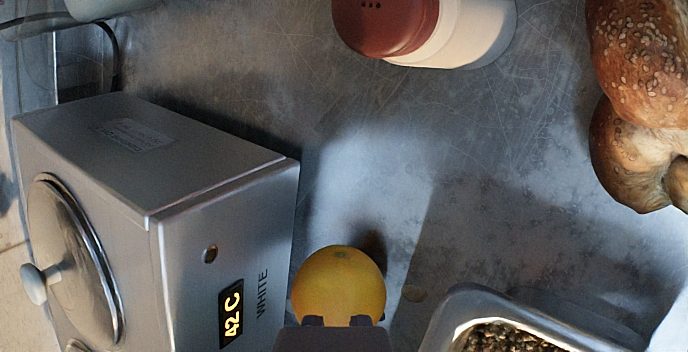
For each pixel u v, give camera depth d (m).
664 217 0.206
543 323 0.195
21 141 0.311
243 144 0.324
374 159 0.297
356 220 0.319
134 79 0.417
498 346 0.257
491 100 0.244
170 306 0.242
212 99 0.362
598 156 0.191
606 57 0.155
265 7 0.307
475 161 0.260
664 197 0.183
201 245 0.249
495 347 0.257
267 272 0.322
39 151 0.289
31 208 0.304
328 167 0.319
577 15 0.203
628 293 0.227
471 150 0.259
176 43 0.368
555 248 0.247
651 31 0.137
